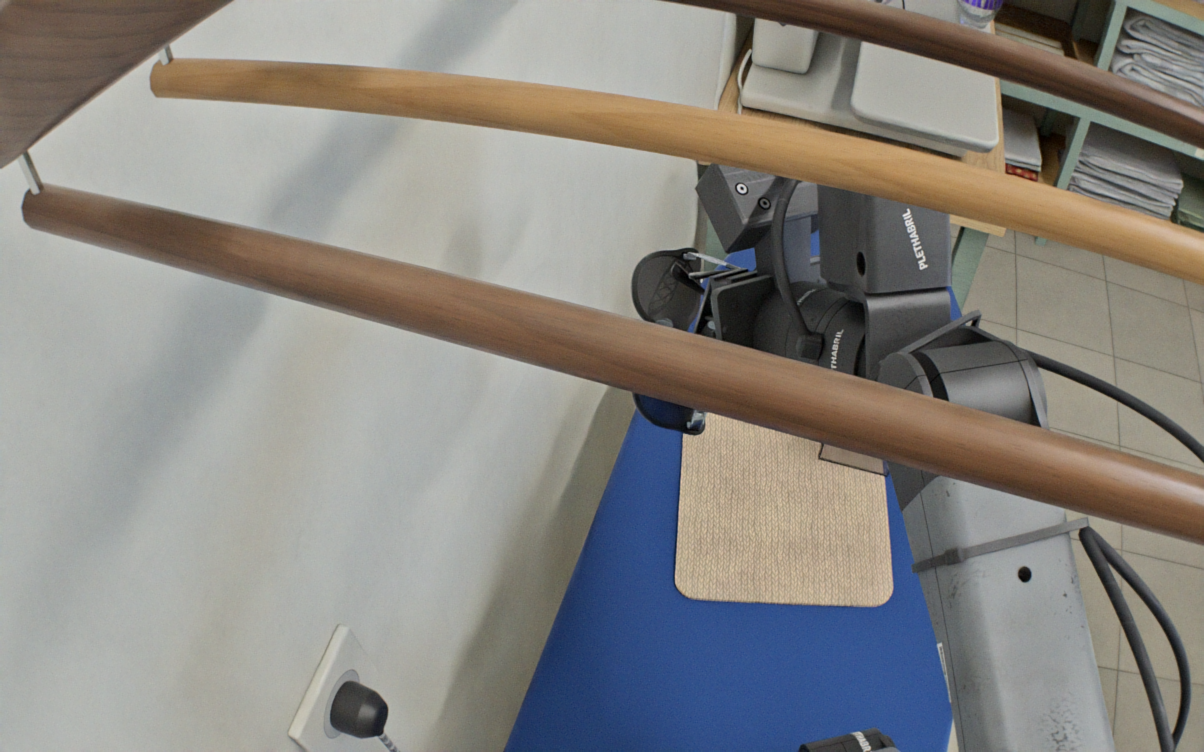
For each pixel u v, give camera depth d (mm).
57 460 277
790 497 864
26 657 269
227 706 425
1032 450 124
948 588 330
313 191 412
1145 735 1484
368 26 416
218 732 418
